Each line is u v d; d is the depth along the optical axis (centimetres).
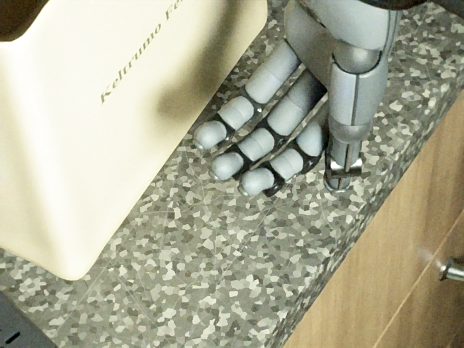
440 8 74.4
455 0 46.7
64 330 63.4
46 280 65.1
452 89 72.1
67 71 55.3
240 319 63.2
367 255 80.1
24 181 58.8
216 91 71.7
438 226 94.1
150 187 68.1
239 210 67.0
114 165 63.2
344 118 54.9
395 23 51.9
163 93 65.2
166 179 68.4
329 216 66.4
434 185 87.4
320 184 67.6
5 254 66.2
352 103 54.2
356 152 57.4
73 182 59.7
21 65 51.7
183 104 68.1
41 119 54.7
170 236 66.2
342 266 76.2
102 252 65.9
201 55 67.7
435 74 71.6
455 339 122.1
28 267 65.6
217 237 66.0
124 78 60.5
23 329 57.6
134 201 66.9
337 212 66.5
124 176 64.8
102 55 57.6
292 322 64.8
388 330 94.8
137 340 62.8
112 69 59.0
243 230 66.2
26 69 52.1
